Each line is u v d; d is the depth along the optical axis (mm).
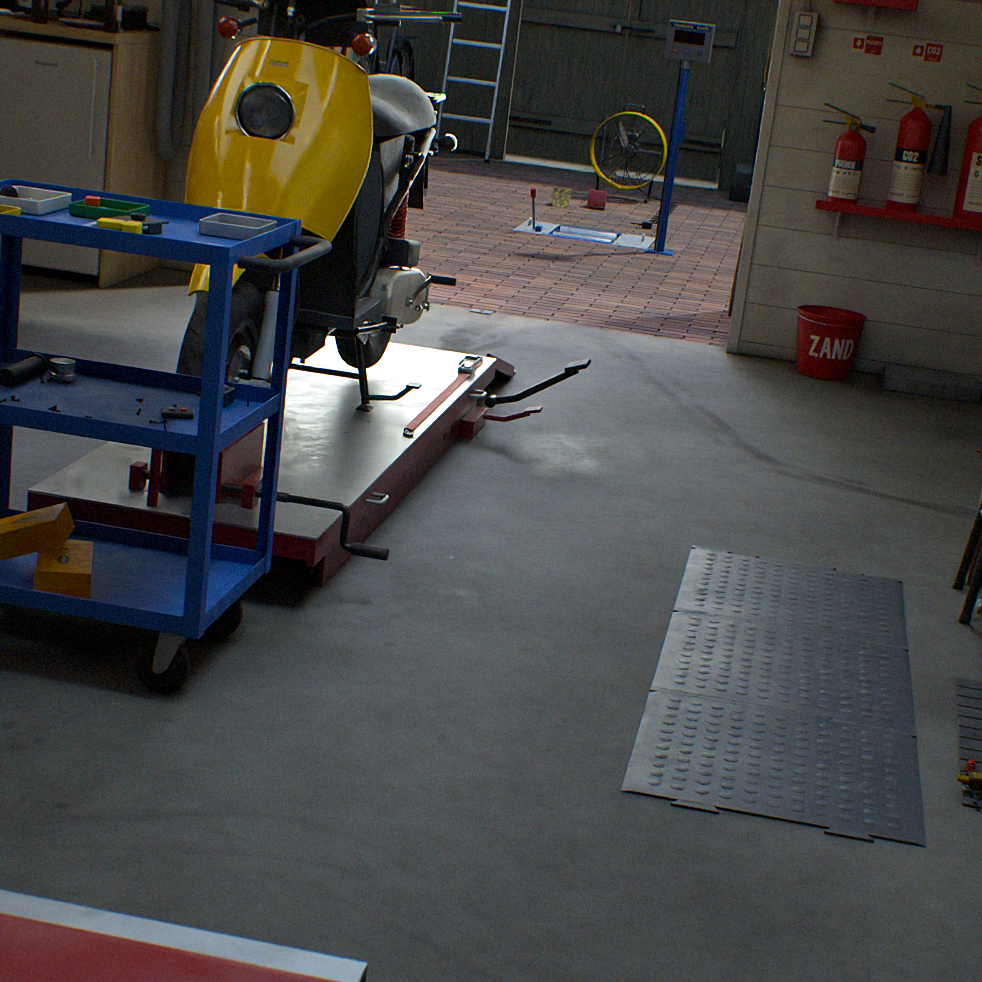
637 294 8182
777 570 4437
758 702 3592
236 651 3541
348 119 4012
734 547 4600
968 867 3010
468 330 6910
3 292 3556
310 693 3386
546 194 11450
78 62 6673
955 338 6936
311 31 4117
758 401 6301
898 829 3106
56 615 3612
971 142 6615
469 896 2720
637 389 6257
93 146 6739
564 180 12353
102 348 5901
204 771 3019
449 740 3255
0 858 2664
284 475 4115
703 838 2998
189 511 3779
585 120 12989
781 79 6821
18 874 2626
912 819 3152
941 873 2977
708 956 2633
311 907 2634
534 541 4451
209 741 3133
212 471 3138
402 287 4833
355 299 4237
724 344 7263
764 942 2691
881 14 6706
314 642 3635
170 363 5811
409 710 3364
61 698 3233
